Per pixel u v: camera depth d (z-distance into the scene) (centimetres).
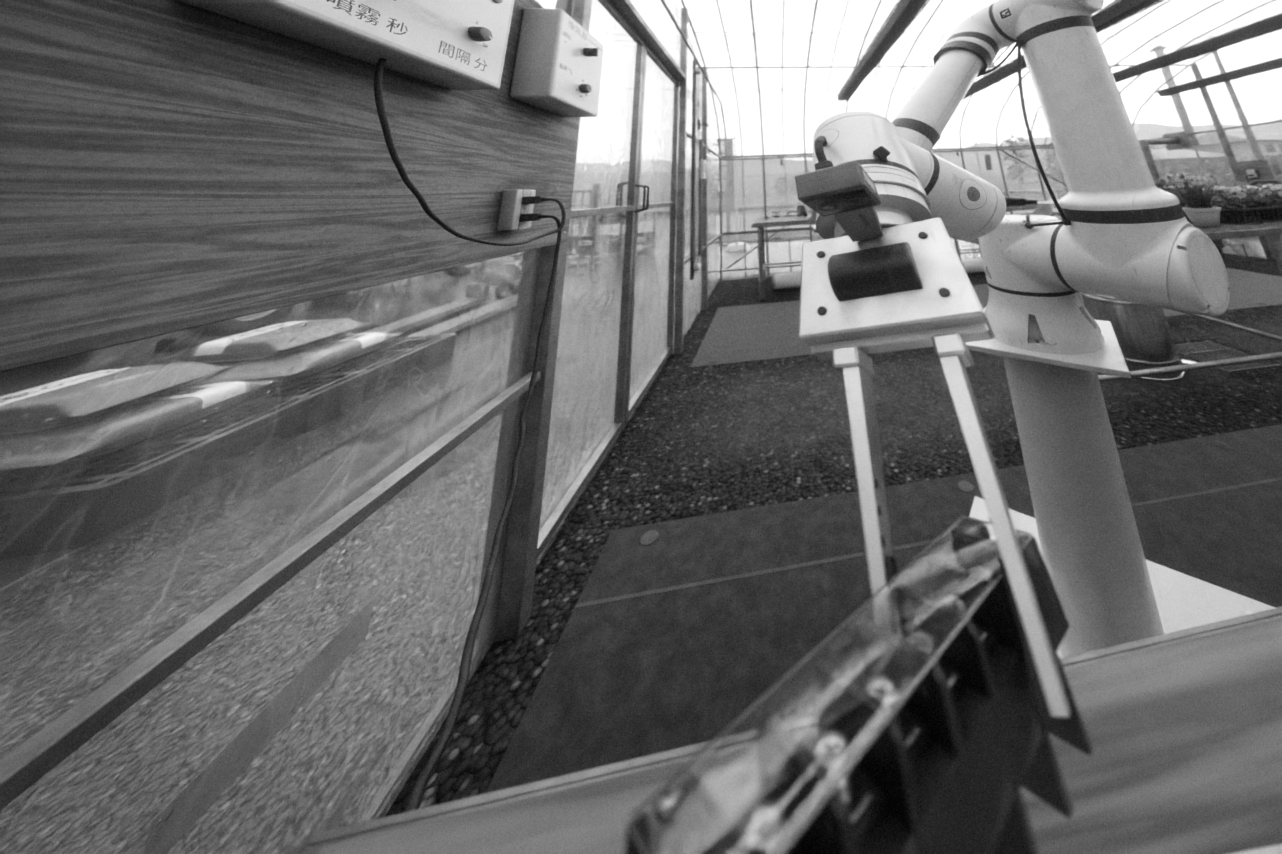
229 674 64.5
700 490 99.8
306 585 79.4
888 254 22.1
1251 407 123.3
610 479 105.4
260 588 35.8
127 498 97.9
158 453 108.3
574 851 12.5
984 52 70.2
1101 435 60.4
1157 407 125.8
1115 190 56.7
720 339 204.3
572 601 73.6
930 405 133.4
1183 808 12.7
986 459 14.9
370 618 72.3
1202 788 13.1
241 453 124.1
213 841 47.2
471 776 51.5
